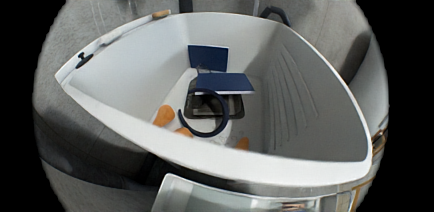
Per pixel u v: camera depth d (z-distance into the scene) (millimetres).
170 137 55
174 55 495
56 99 118
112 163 342
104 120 60
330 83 118
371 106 217
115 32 207
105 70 207
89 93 174
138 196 227
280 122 279
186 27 489
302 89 203
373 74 174
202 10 590
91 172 180
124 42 237
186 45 557
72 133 176
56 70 103
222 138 378
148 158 543
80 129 207
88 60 157
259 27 403
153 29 325
